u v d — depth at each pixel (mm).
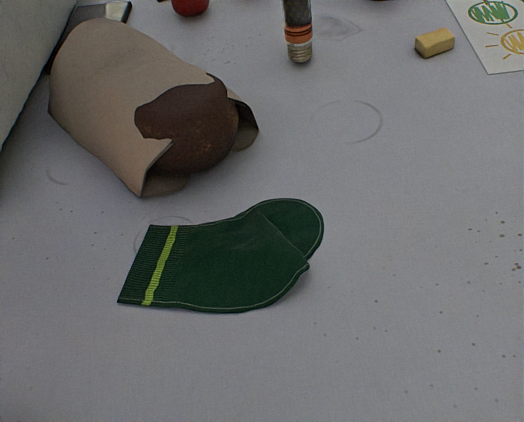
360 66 596
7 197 513
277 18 688
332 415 340
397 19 655
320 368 362
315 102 561
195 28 694
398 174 477
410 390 346
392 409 339
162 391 364
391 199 458
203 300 407
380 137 513
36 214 493
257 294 404
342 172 487
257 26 680
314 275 414
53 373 382
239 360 373
